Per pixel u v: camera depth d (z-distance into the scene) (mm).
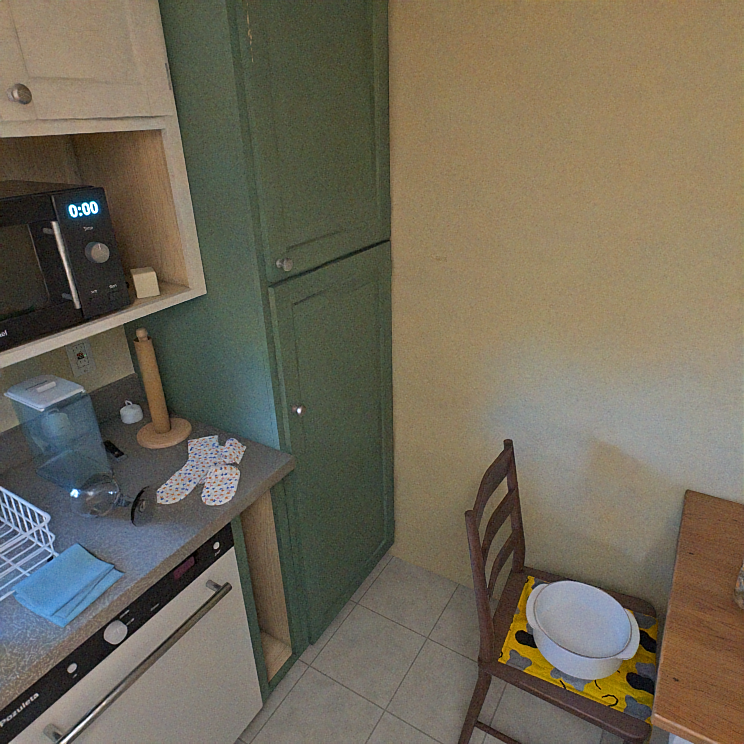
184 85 1157
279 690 1810
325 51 1269
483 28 1369
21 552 1116
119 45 1037
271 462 1419
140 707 1209
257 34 1085
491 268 1604
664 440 1533
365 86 1431
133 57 1071
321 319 1480
